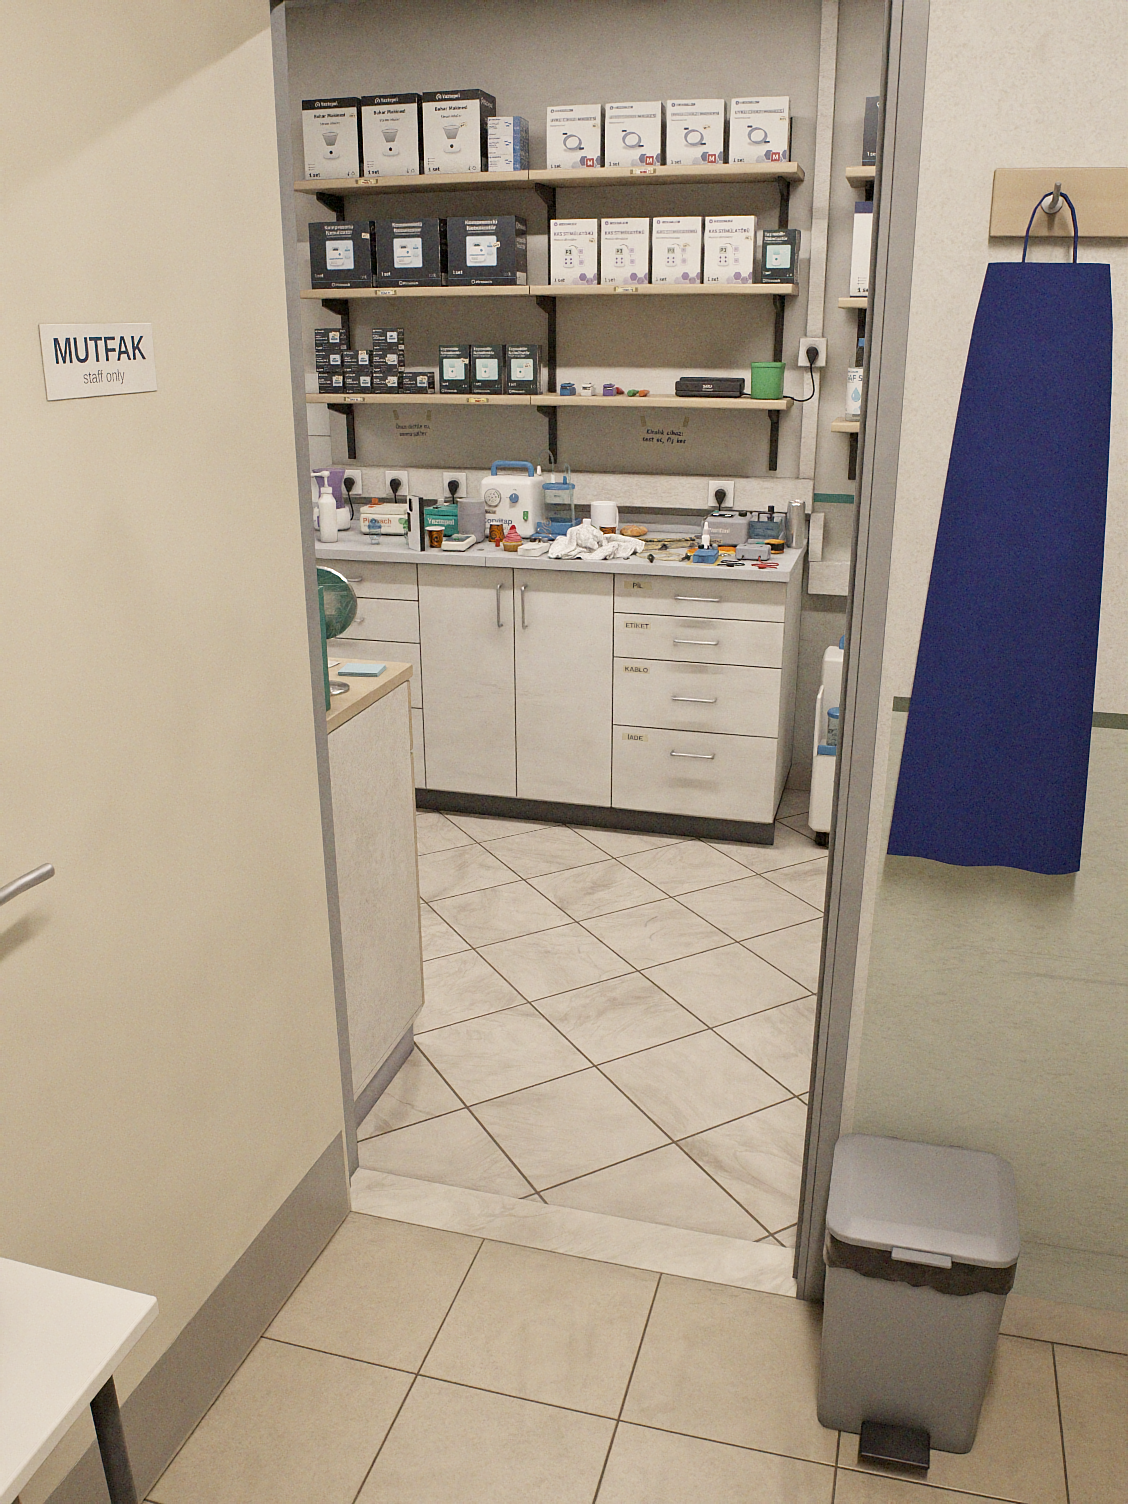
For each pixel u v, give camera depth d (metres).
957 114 1.452
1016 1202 1.735
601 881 3.669
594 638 3.794
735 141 3.583
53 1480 1.486
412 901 2.694
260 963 1.873
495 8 3.822
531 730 3.952
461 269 3.908
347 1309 2.054
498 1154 2.452
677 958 3.221
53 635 1.360
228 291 1.610
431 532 3.894
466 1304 2.066
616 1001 3.015
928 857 1.699
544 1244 2.207
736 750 3.785
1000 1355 1.947
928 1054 1.863
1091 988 1.759
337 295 3.997
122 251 1.398
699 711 3.777
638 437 4.144
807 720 4.300
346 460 4.456
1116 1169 1.840
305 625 1.904
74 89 1.289
